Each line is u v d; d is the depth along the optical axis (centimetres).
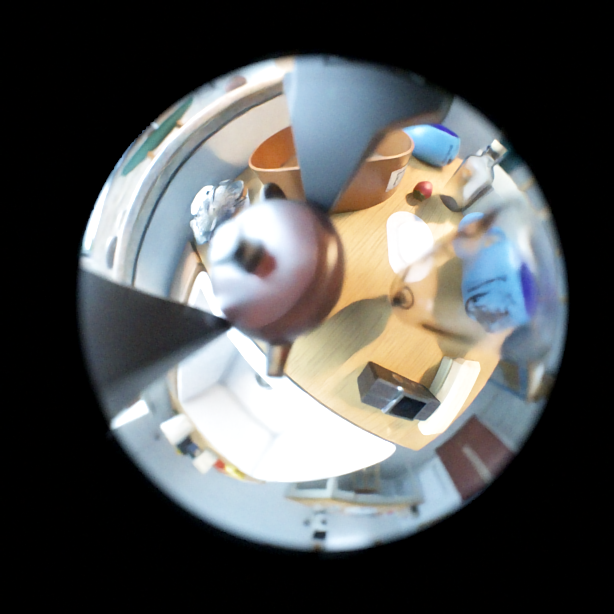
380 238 9.9
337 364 10.4
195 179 8.2
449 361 7.4
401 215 9.4
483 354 7.0
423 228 9.0
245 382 38.7
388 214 9.7
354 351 10.1
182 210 10.1
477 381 6.9
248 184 13.2
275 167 11.4
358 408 9.9
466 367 5.3
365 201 9.0
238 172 13.4
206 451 15.1
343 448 13.8
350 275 10.3
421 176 8.7
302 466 13.6
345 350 10.3
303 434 26.2
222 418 27.4
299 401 10.9
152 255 9.0
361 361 10.0
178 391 18.4
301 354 10.9
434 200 8.6
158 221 7.1
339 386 10.3
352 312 10.3
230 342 32.1
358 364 10.1
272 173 6.2
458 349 8.1
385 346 9.7
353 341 10.2
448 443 56.8
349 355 10.2
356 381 10.0
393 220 9.6
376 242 10.0
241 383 39.1
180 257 15.0
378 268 9.9
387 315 9.7
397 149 6.6
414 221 9.2
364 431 9.6
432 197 8.6
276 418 36.3
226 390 39.4
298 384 11.5
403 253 9.3
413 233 9.1
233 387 40.1
